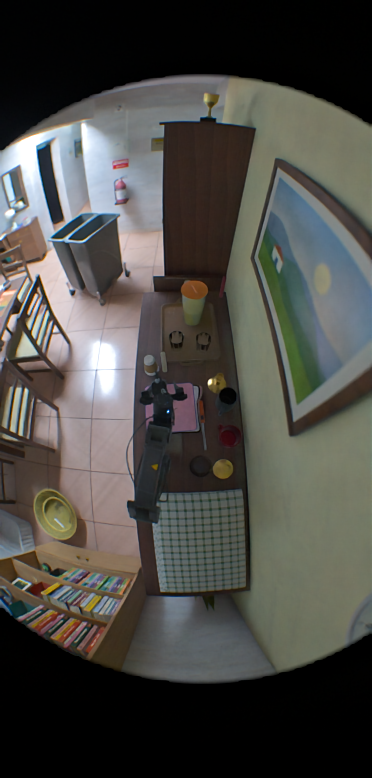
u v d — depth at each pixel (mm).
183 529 840
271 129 357
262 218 602
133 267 2526
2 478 1305
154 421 743
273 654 270
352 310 296
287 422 556
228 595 1087
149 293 1324
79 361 2009
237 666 254
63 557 983
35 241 2210
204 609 891
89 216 1731
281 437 638
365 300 260
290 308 524
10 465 1529
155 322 1244
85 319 2194
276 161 390
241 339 1074
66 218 2969
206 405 1088
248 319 947
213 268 1280
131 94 609
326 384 390
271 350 714
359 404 315
